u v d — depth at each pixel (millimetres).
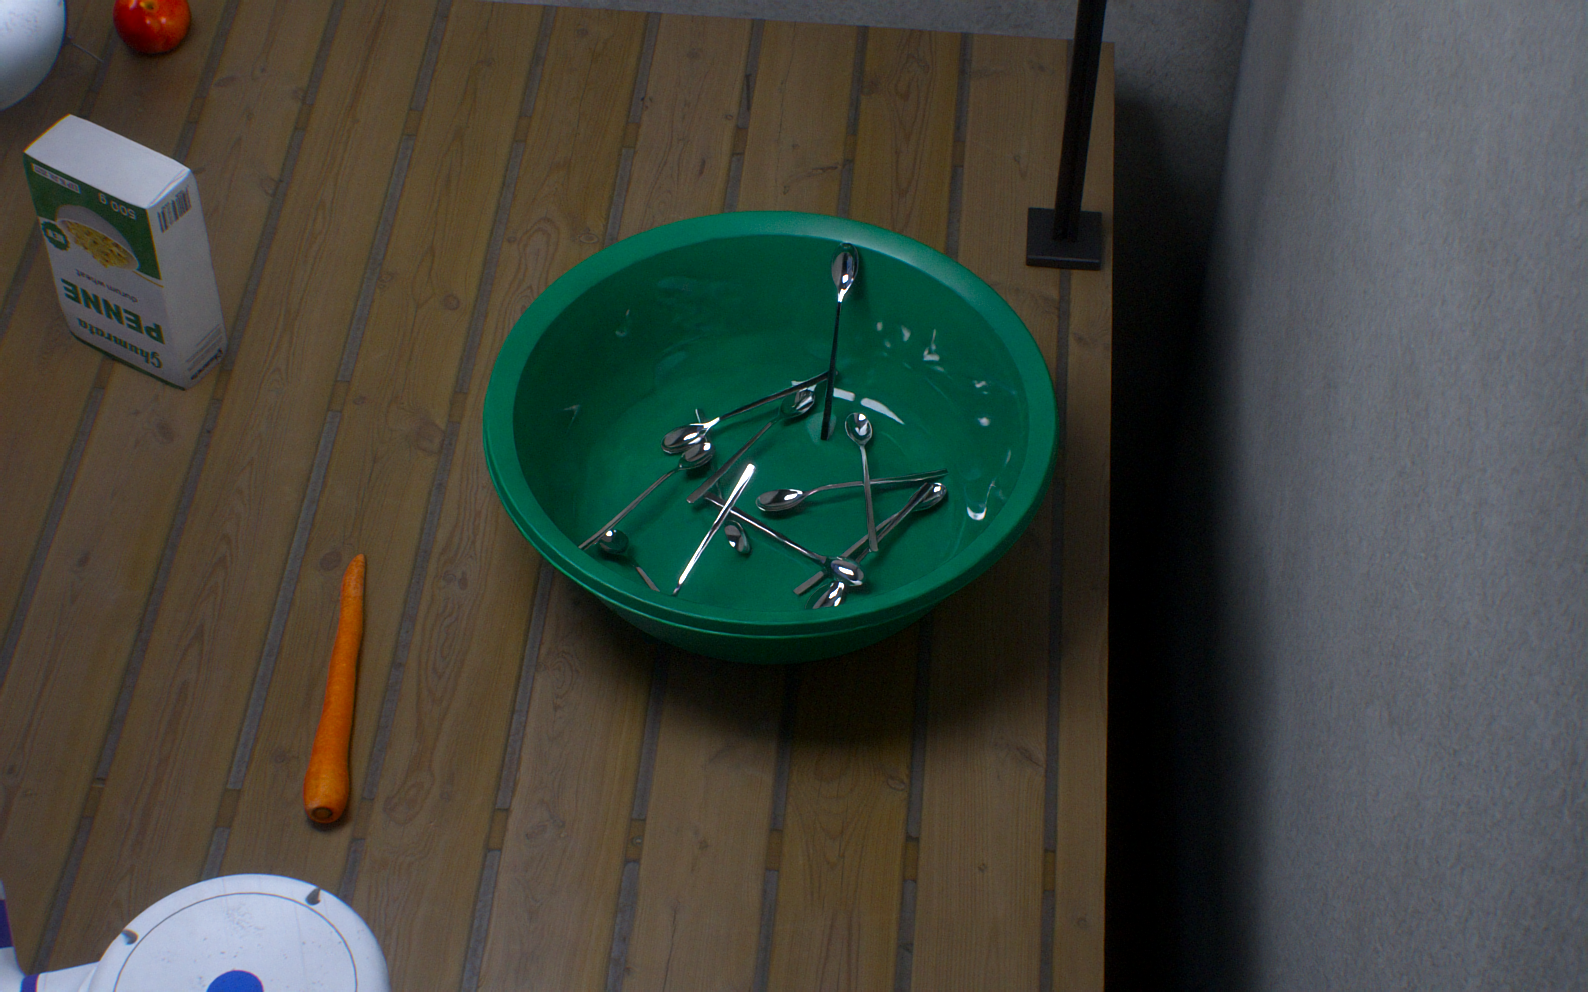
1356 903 1643
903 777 1886
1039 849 1848
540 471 1979
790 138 2325
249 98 2350
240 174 2286
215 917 1457
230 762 1887
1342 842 1705
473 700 1925
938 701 1930
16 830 1847
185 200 2012
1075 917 1812
